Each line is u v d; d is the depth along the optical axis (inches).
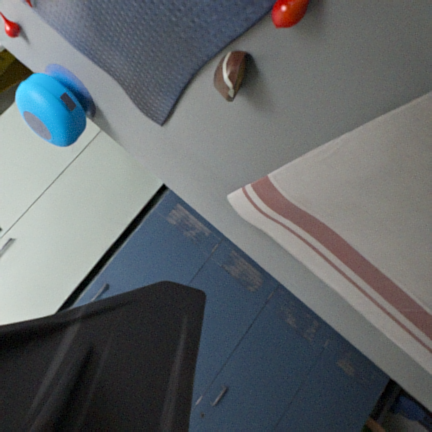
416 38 6.50
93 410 2.88
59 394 2.74
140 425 2.80
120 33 11.25
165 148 14.79
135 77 12.39
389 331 13.65
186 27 9.46
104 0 10.64
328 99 8.50
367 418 73.62
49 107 14.59
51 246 70.94
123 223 73.70
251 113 10.37
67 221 72.21
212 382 70.80
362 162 8.79
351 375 74.79
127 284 71.68
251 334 73.35
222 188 14.28
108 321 3.56
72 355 3.25
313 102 8.81
